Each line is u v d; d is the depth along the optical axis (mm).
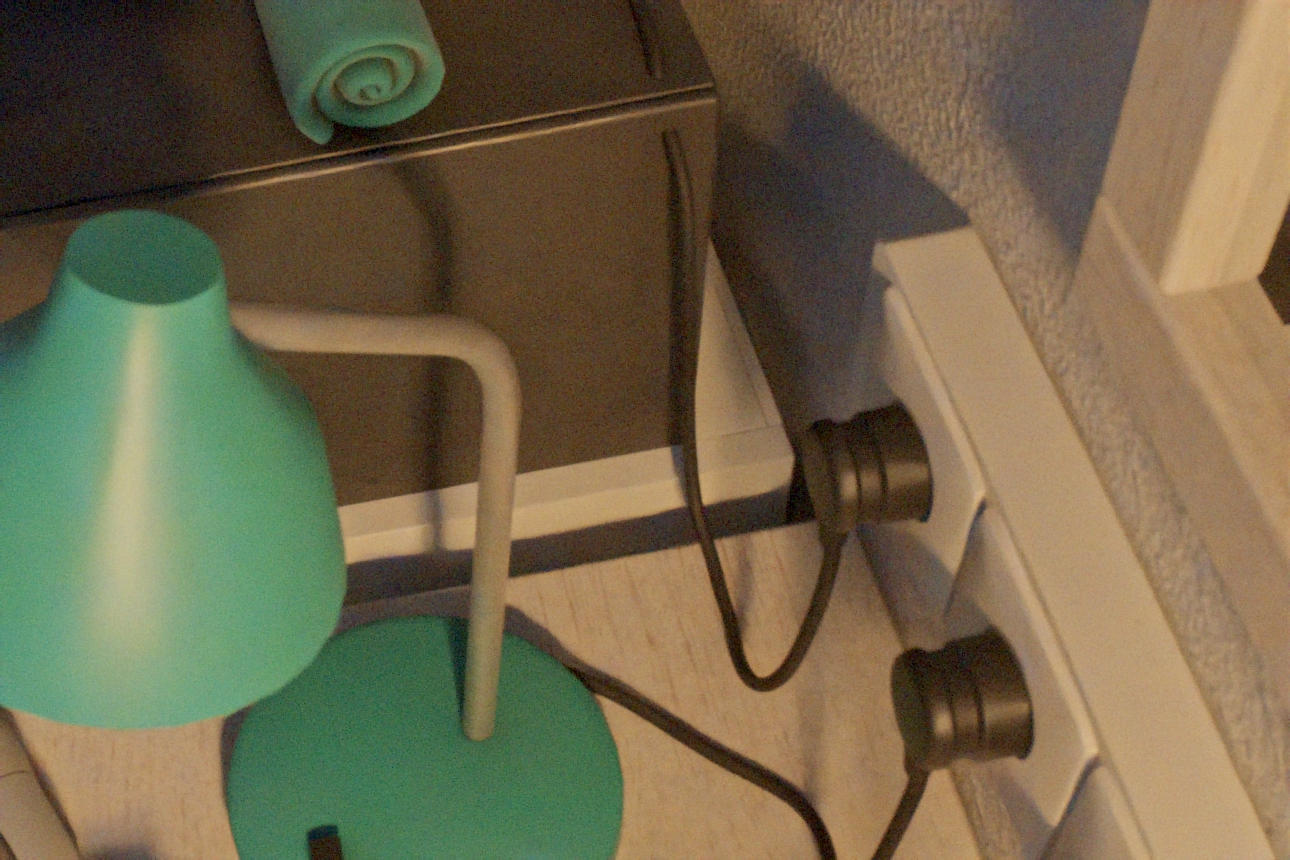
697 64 748
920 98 700
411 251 780
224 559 490
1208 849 517
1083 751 551
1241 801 523
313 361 823
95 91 790
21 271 768
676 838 776
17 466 494
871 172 767
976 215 666
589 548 914
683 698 814
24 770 811
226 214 756
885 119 740
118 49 803
